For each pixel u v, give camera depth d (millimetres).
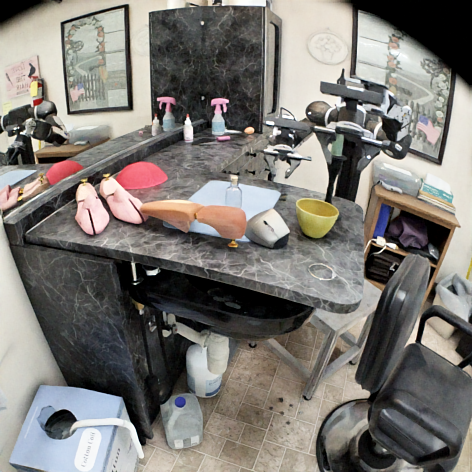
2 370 927
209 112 1532
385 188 1574
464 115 1124
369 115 790
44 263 802
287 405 1532
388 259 1785
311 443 1394
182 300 788
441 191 1474
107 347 956
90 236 751
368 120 799
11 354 951
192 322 1558
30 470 909
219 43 1189
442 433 689
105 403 1050
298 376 1642
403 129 667
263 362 1707
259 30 1063
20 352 988
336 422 1420
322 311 1261
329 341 1242
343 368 1667
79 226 792
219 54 1242
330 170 723
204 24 1116
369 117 794
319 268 651
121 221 795
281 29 1253
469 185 1432
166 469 1336
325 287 609
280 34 1267
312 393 1515
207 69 1332
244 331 780
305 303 610
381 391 1018
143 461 1360
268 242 684
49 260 786
